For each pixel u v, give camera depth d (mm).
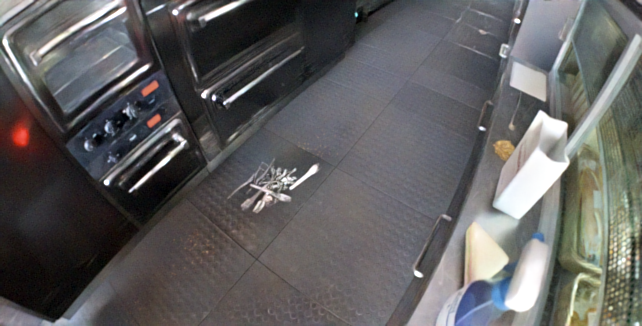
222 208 1071
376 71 1658
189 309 805
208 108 929
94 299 774
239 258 938
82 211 626
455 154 1234
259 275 900
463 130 1333
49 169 497
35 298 498
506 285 255
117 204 761
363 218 1041
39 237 502
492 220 535
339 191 1120
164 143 819
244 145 1285
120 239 790
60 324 670
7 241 403
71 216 594
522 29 901
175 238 977
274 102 1235
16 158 402
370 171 1181
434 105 1455
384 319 799
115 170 695
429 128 1342
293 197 1105
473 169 745
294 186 1134
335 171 1184
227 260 931
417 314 425
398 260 930
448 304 388
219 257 937
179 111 833
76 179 582
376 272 905
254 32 941
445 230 683
